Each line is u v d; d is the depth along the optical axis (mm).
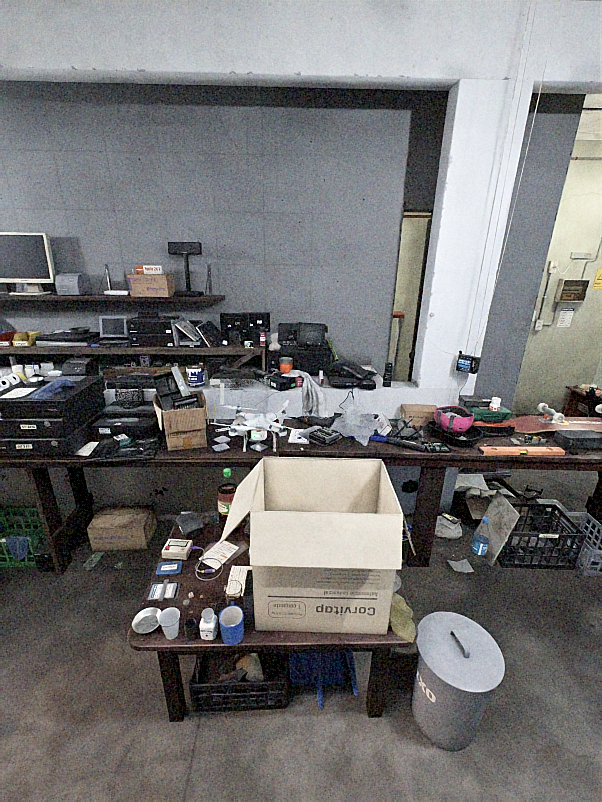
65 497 2531
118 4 1663
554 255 3944
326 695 1590
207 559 1581
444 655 1338
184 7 1672
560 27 1730
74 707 1538
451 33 1728
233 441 2041
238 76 1793
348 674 1673
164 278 2434
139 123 2287
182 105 2259
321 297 2692
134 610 1968
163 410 2025
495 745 1431
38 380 2071
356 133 2333
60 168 2363
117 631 1856
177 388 2126
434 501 2094
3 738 1436
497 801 1282
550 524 2477
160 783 1317
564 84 1837
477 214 2010
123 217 2473
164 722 1491
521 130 1874
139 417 2120
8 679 1638
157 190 2420
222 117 2286
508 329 2811
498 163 1925
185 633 1238
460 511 2671
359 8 1688
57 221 2472
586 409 4333
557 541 2405
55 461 1847
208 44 1721
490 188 1966
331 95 2259
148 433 2033
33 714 1513
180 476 2493
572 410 4488
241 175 2401
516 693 1606
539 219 2539
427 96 2273
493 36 1736
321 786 1314
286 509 1483
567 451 1979
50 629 1862
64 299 2446
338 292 2682
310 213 2491
